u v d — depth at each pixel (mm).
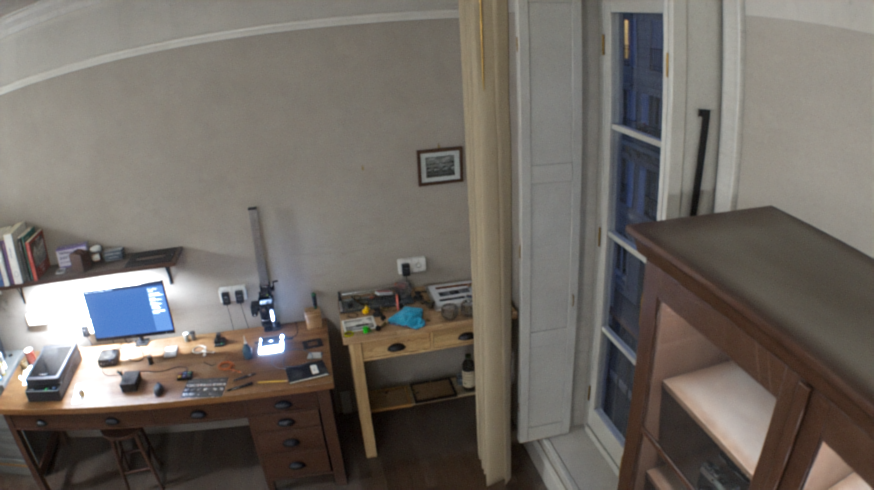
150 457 3061
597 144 2611
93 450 3322
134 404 2686
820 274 909
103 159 2927
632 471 1323
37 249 2831
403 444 3551
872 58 862
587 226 2741
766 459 826
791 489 756
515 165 3087
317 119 3188
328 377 2957
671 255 1025
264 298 3218
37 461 2905
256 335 3375
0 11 2129
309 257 3447
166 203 3117
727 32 1293
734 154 1357
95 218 3021
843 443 645
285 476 3101
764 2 1150
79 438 3418
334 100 3176
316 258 3461
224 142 3096
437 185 3494
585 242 2768
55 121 2760
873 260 944
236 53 2948
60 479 2972
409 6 3096
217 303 3395
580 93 2448
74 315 3164
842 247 1013
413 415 3827
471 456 3426
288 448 3041
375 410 3532
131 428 2917
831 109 1018
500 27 2328
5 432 2776
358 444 3557
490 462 3042
